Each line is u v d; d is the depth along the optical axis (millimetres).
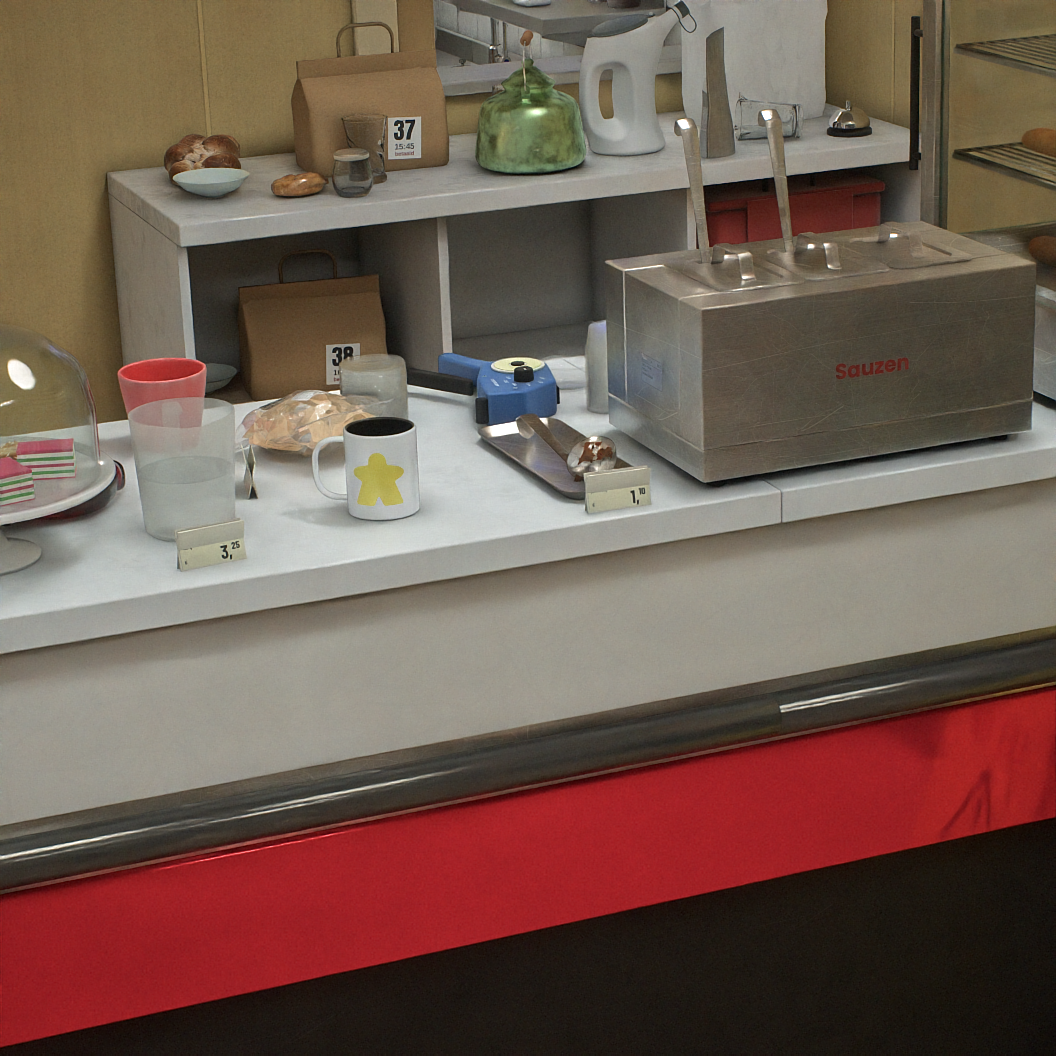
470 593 2969
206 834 2897
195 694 2880
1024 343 3141
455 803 3045
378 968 3089
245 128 5038
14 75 4850
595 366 3344
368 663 2947
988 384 3139
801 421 3058
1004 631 3256
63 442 2792
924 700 3202
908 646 3209
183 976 2968
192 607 2812
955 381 3120
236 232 4545
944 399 3122
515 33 6913
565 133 4777
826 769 3210
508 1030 3181
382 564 2880
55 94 4887
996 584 3231
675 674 3099
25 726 2818
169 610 2803
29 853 2833
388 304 5054
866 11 5179
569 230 5329
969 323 3105
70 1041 2969
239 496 3089
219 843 2911
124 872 2910
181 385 3222
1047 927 3443
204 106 4997
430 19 5104
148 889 2921
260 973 3003
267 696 2913
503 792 3064
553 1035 3207
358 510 2992
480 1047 3173
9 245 4935
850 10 5238
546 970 3176
